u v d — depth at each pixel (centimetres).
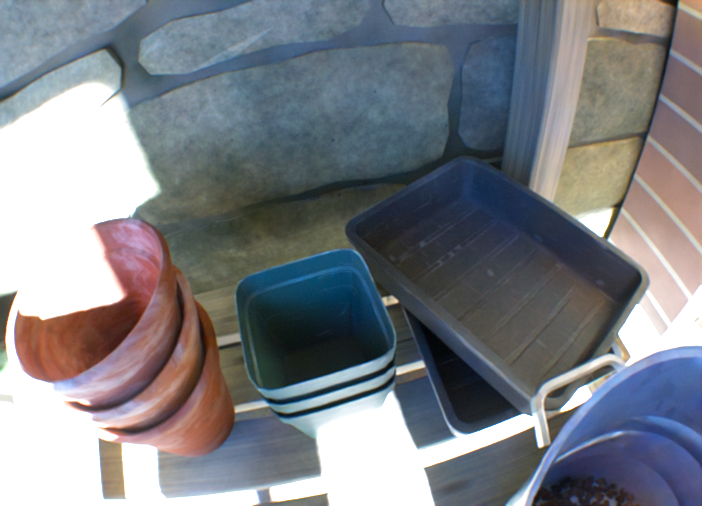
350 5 31.2
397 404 34.2
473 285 35.5
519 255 37.4
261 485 29.9
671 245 49.2
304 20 31.3
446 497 28.0
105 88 29.9
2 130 27.6
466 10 33.5
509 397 27.1
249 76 34.0
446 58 37.0
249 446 32.2
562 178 52.9
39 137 30.9
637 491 22.6
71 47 26.4
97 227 24.3
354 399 26.5
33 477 20.3
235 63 33.2
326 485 46.9
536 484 12.5
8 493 17.7
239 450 32.0
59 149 32.1
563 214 34.0
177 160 37.0
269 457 31.5
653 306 55.6
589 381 28.1
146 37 28.3
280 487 46.9
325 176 43.7
